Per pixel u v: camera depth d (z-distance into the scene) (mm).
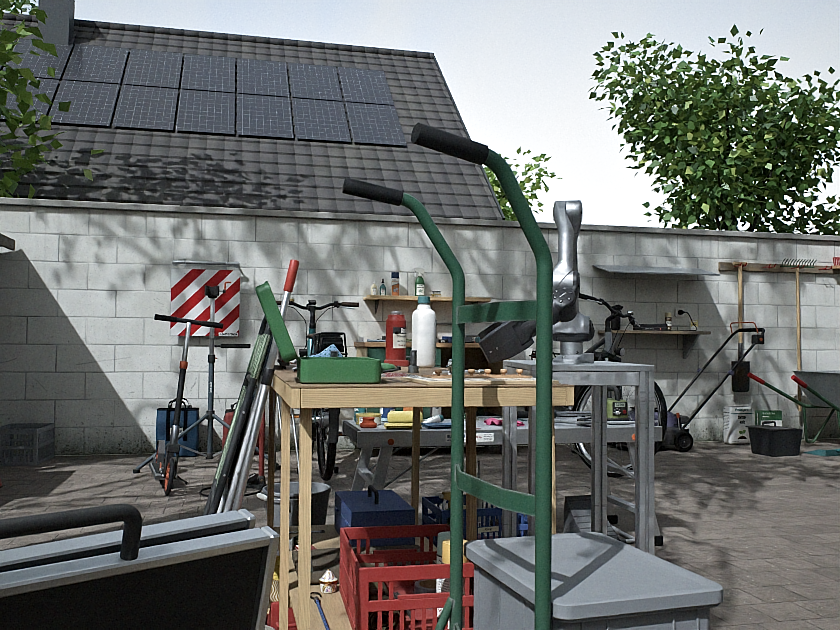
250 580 749
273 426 2771
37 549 644
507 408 2551
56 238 5904
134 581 668
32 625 618
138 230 6038
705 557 3238
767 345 7250
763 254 7269
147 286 6040
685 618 1302
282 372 2269
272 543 744
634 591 1296
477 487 1388
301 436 1651
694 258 7107
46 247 5886
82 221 5949
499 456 6034
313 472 5227
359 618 1792
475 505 2320
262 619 757
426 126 1140
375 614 1825
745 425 6884
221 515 765
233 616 746
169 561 674
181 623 709
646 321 6981
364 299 6351
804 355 7335
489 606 1500
